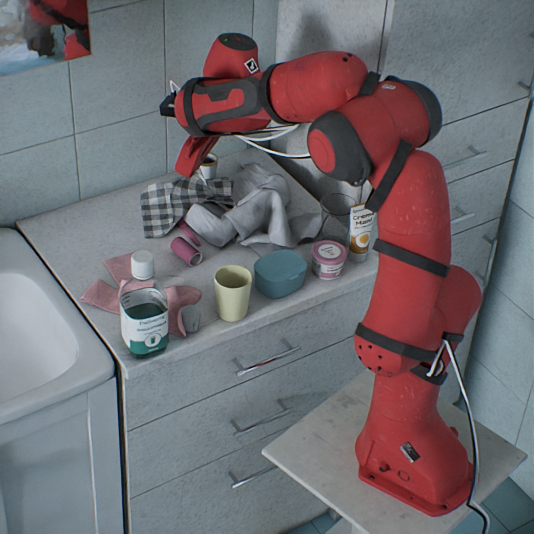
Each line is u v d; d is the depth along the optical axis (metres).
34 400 1.907
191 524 2.403
